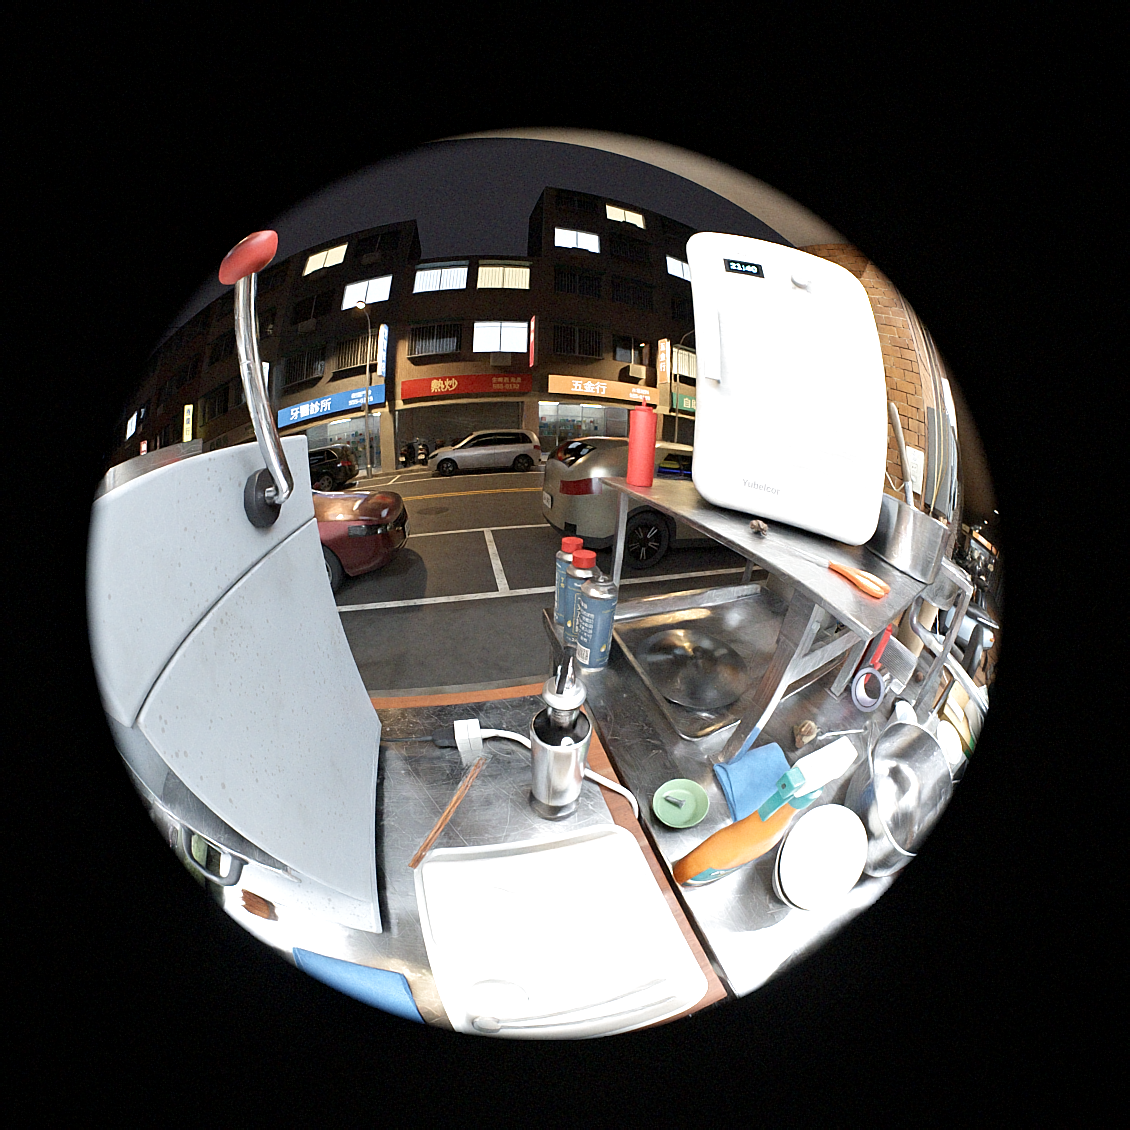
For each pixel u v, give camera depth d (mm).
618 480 695
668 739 476
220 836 84
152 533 58
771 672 332
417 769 376
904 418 486
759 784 356
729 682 567
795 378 311
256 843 80
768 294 256
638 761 441
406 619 2619
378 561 3055
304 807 154
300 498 241
